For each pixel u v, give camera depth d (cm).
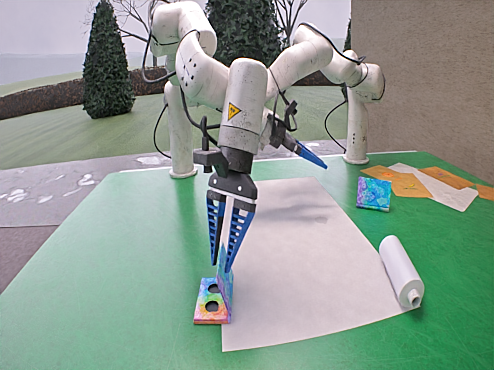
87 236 67.9
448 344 35.0
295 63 75.6
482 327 35.8
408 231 66.2
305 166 115.7
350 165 115.5
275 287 51.8
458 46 125.9
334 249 62.0
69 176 405.4
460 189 87.2
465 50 121.1
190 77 46.9
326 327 42.3
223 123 46.5
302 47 76.4
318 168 113.0
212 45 60.8
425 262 54.2
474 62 115.9
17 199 321.1
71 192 342.9
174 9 61.7
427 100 159.0
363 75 97.9
